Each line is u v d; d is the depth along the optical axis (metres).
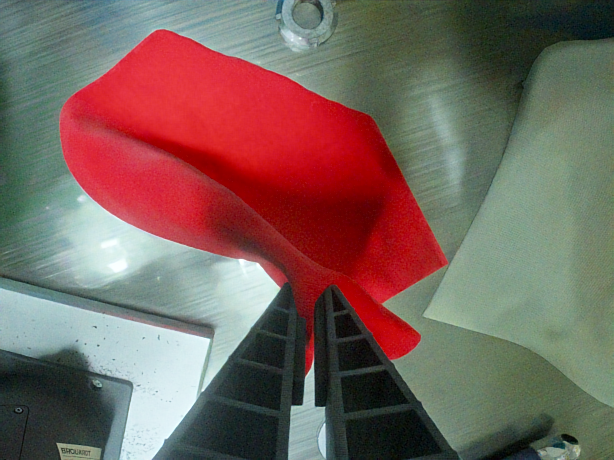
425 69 0.192
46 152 0.181
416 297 0.208
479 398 0.220
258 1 0.180
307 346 0.090
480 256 0.207
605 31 0.197
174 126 0.183
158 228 0.134
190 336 0.188
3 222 0.183
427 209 0.202
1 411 0.151
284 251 0.094
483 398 0.221
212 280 0.197
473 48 0.192
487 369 0.218
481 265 0.207
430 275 0.207
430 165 0.199
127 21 0.176
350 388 0.068
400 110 0.193
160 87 0.179
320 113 0.185
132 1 0.175
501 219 0.203
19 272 0.187
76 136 0.148
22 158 0.180
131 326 0.185
